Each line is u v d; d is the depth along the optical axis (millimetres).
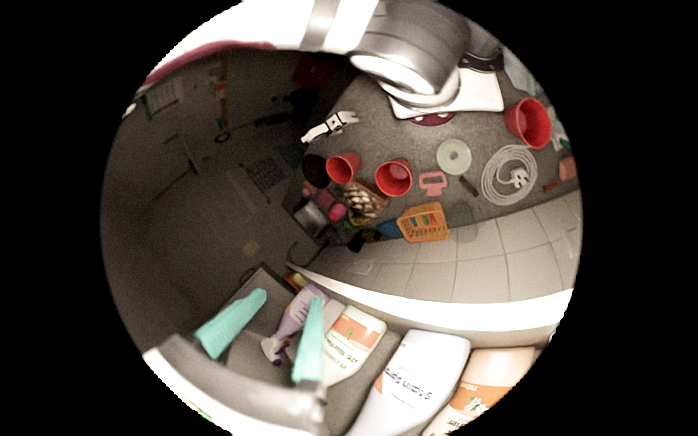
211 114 493
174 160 450
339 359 112
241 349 186
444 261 312
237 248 915
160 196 456
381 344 234
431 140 258
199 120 435
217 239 821
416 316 73
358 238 715
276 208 1204
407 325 99
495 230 214
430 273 320
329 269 811
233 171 1003
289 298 639
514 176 124
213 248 782
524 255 96
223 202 910
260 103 815
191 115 333
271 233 1126
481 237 249
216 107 478
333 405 97
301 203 1176
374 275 498
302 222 1221
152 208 379
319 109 1165
